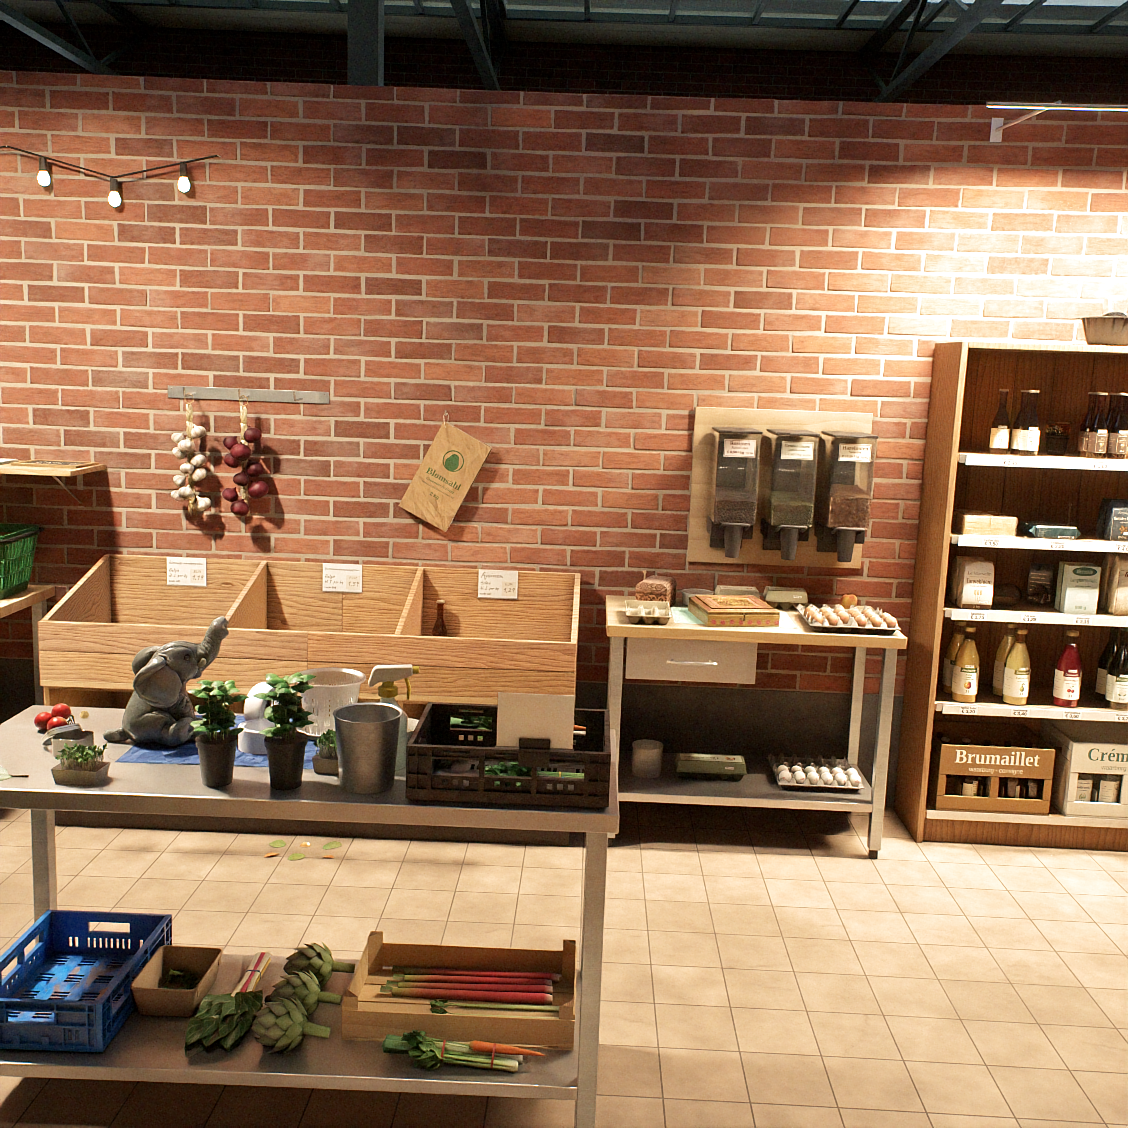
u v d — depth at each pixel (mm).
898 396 4274
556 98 4131
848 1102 2697
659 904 3642
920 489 4329
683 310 4243
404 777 2405
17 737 2569
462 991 2684
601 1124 2584
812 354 4260
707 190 4173
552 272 4231
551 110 4141
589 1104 2383
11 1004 2430
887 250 4193
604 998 3092
